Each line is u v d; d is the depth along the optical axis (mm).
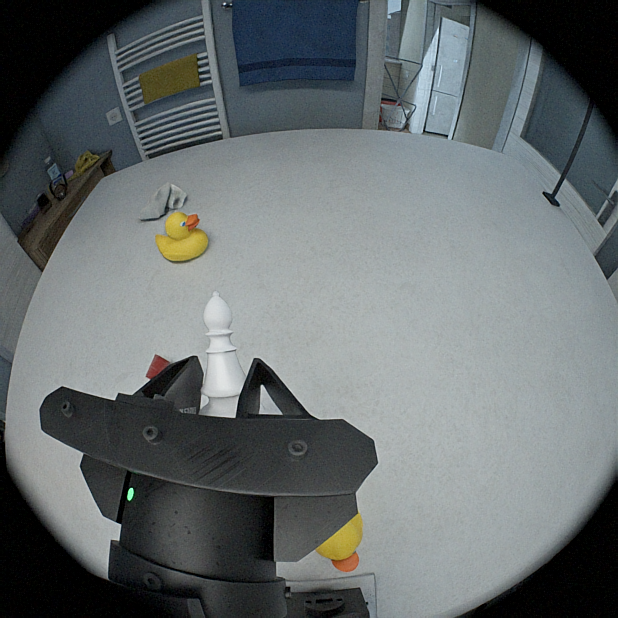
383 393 305
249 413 98
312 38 619
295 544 56
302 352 335
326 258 414
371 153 610
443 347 334
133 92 670
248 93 892
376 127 1093
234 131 1062
